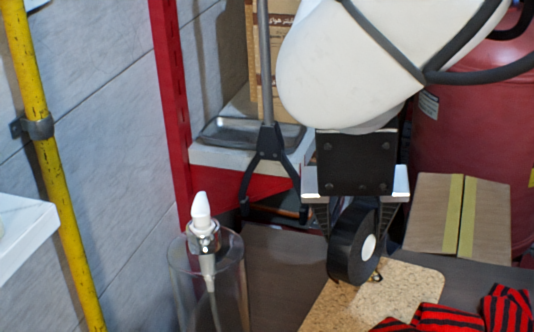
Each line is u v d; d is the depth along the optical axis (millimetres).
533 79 1227
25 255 345
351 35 310
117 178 877
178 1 980
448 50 284
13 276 677
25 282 699
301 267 710
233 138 1049
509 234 963
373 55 312
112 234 884
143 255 986
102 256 864
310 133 1058
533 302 631
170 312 1118
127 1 832
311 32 328
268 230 776
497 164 1352
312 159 1487
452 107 1343
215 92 1186
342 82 335
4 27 608
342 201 1480
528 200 1417
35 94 618
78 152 774
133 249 951
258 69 1019
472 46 300
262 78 887
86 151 792
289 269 709
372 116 356
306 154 1009
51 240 741
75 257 735
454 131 1365
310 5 374
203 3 1073
